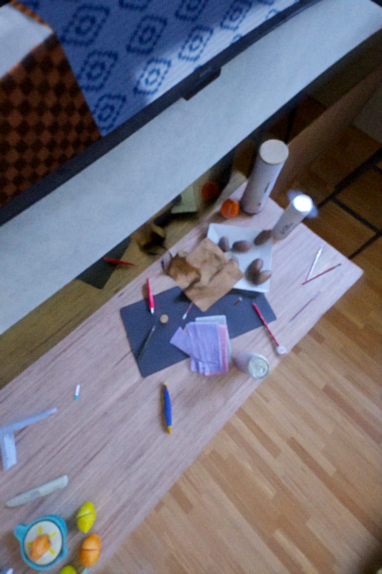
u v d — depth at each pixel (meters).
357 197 1.434
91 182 0.299
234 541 1.001
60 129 0.176
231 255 0.751
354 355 1.192
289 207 0.639
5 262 0.297
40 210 0.278
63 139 0.183
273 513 1.025
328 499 1.037
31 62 0.139
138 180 0.357
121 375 0.666
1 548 0.567
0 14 0.112
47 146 0.178
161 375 0.665
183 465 0.609
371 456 1.078
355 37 0.538
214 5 0.192
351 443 1.092
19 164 0.174
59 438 0.627
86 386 0.659
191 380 0.661
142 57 0.182
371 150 1.451
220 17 0.204
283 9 0.247
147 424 0.633
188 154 0.401
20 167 0.176
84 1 0.134
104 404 0.647
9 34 0.123
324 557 0.985
